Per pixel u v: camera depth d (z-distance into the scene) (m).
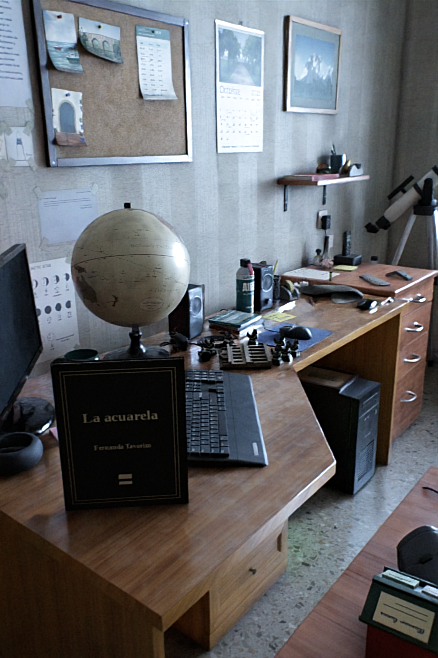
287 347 1.623
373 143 3.184
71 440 0.934
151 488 0.972
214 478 1.060
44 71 1.535
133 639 0.829
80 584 0.888
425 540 0.769
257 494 1.010
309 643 0.674
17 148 1.529
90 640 0.910
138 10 1.742
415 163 3.368
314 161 2.729
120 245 1.388
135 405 0.924
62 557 0.884
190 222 2.118
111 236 1.399
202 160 2.109
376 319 2.014
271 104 2.380
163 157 1.929
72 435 0.931
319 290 2.301
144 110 1.836
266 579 1.752
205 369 1.507
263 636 1.610
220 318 1.937
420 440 2.652
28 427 1.233
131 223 1.419
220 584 1.544
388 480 2.340
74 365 0.896
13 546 1.003
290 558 1.907
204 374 1.474
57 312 1.723
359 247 3.286
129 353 1.588
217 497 1.003
